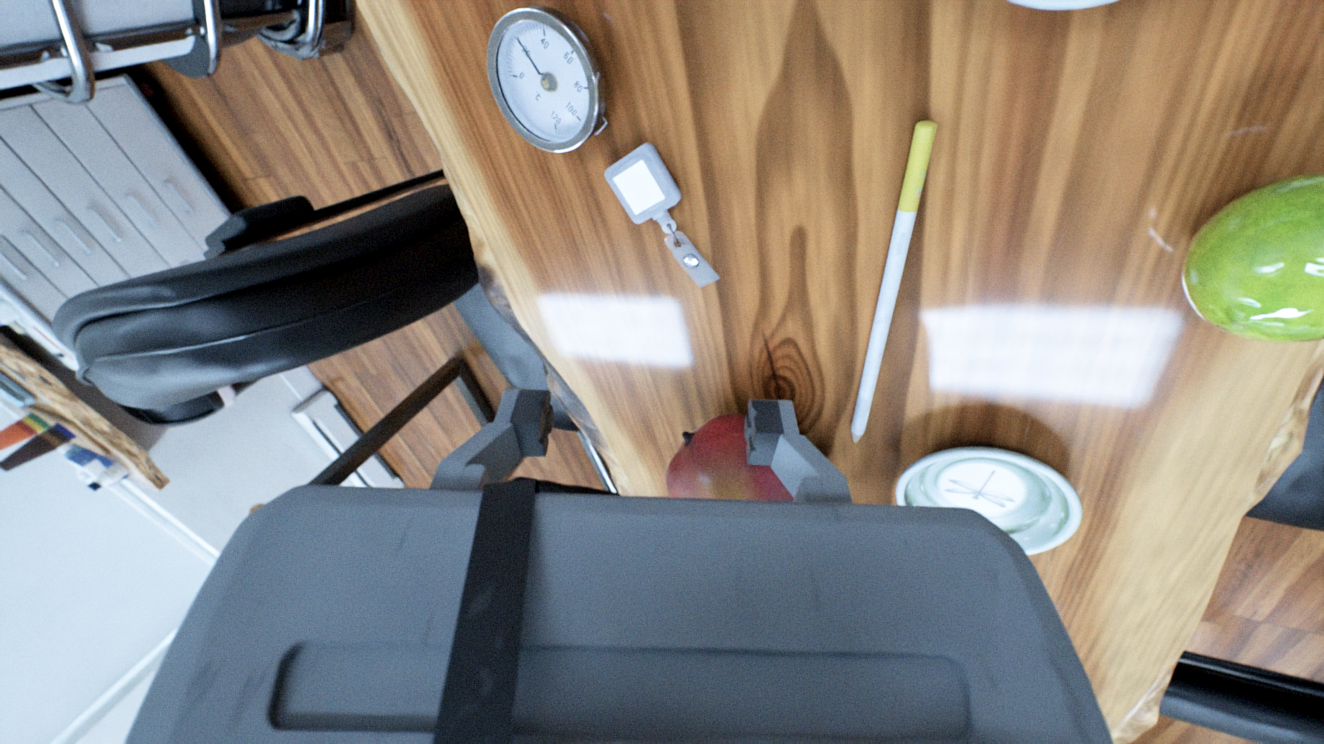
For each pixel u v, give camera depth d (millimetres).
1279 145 182
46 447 1585
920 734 104
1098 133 199
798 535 131
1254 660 1322
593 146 287
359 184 1526
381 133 1367
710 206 282
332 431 2549
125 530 2027
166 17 890
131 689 2026
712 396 376
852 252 267
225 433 2223
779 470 175
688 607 117
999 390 283
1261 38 168
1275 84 173
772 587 122
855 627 116
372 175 1480
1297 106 174
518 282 381
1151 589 328
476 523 126
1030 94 199
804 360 323
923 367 293
